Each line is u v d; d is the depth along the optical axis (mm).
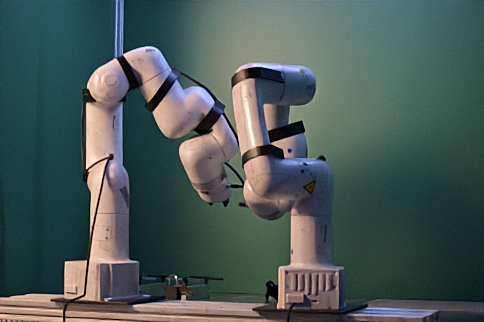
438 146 2689
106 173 2227
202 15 2931
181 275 2924
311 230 2066
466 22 2675
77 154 2812
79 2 2825
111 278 2180
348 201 2766
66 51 2762
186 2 2950
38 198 2632
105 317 2175
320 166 2084
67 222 2761
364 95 2761
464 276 2653
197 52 2932
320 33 2810
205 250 2901
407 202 2711
